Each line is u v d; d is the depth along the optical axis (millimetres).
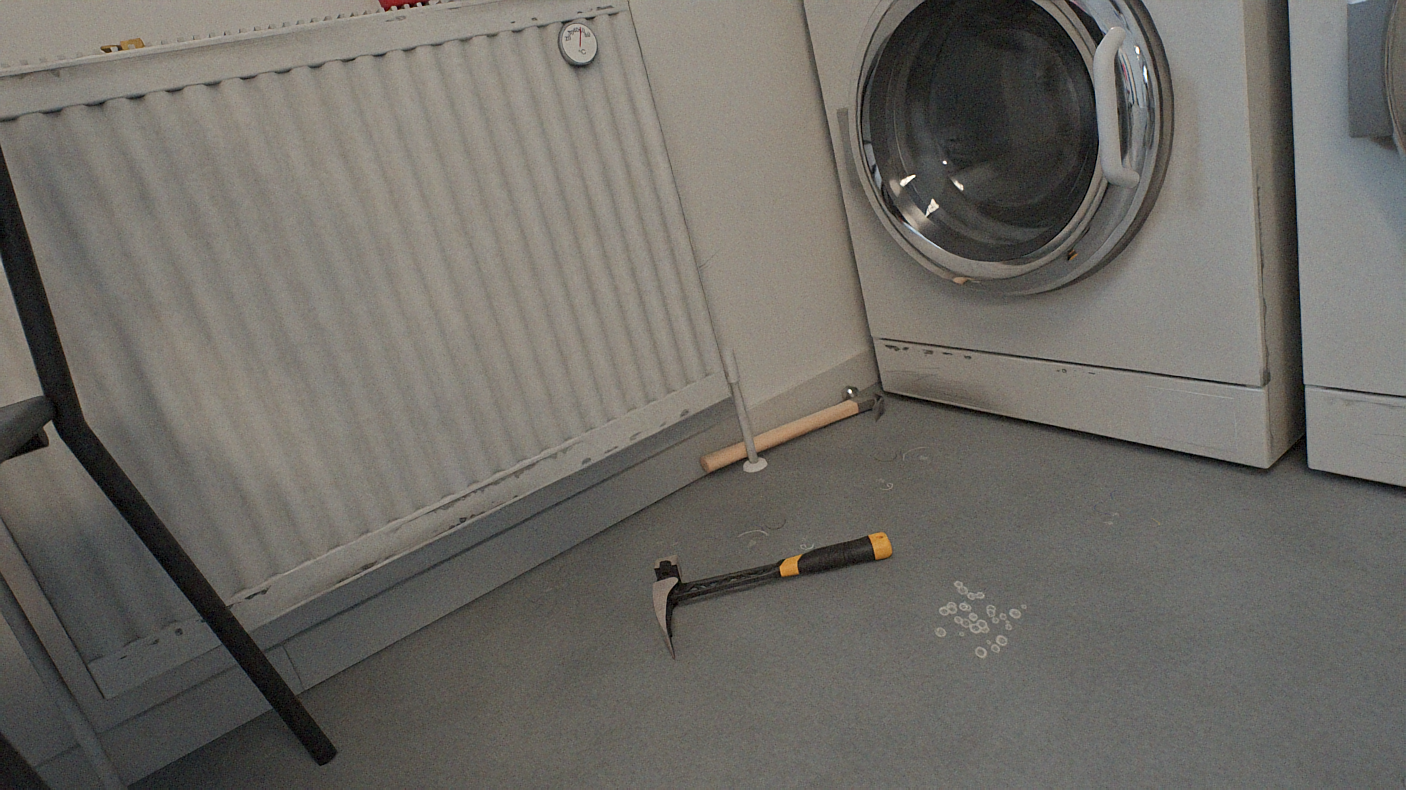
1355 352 802
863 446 1243
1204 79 805
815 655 816
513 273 991
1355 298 785
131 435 789
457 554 1079
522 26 959
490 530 1107
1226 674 669
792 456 1272
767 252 1323
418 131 907
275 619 968
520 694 875
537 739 800
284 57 826
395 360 924
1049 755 637
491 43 947
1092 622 764
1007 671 732
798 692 772
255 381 847
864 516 1047
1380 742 579
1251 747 600
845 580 925
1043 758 636
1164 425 981
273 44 820
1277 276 861
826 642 831
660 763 730
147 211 781
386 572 1035
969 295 1154
